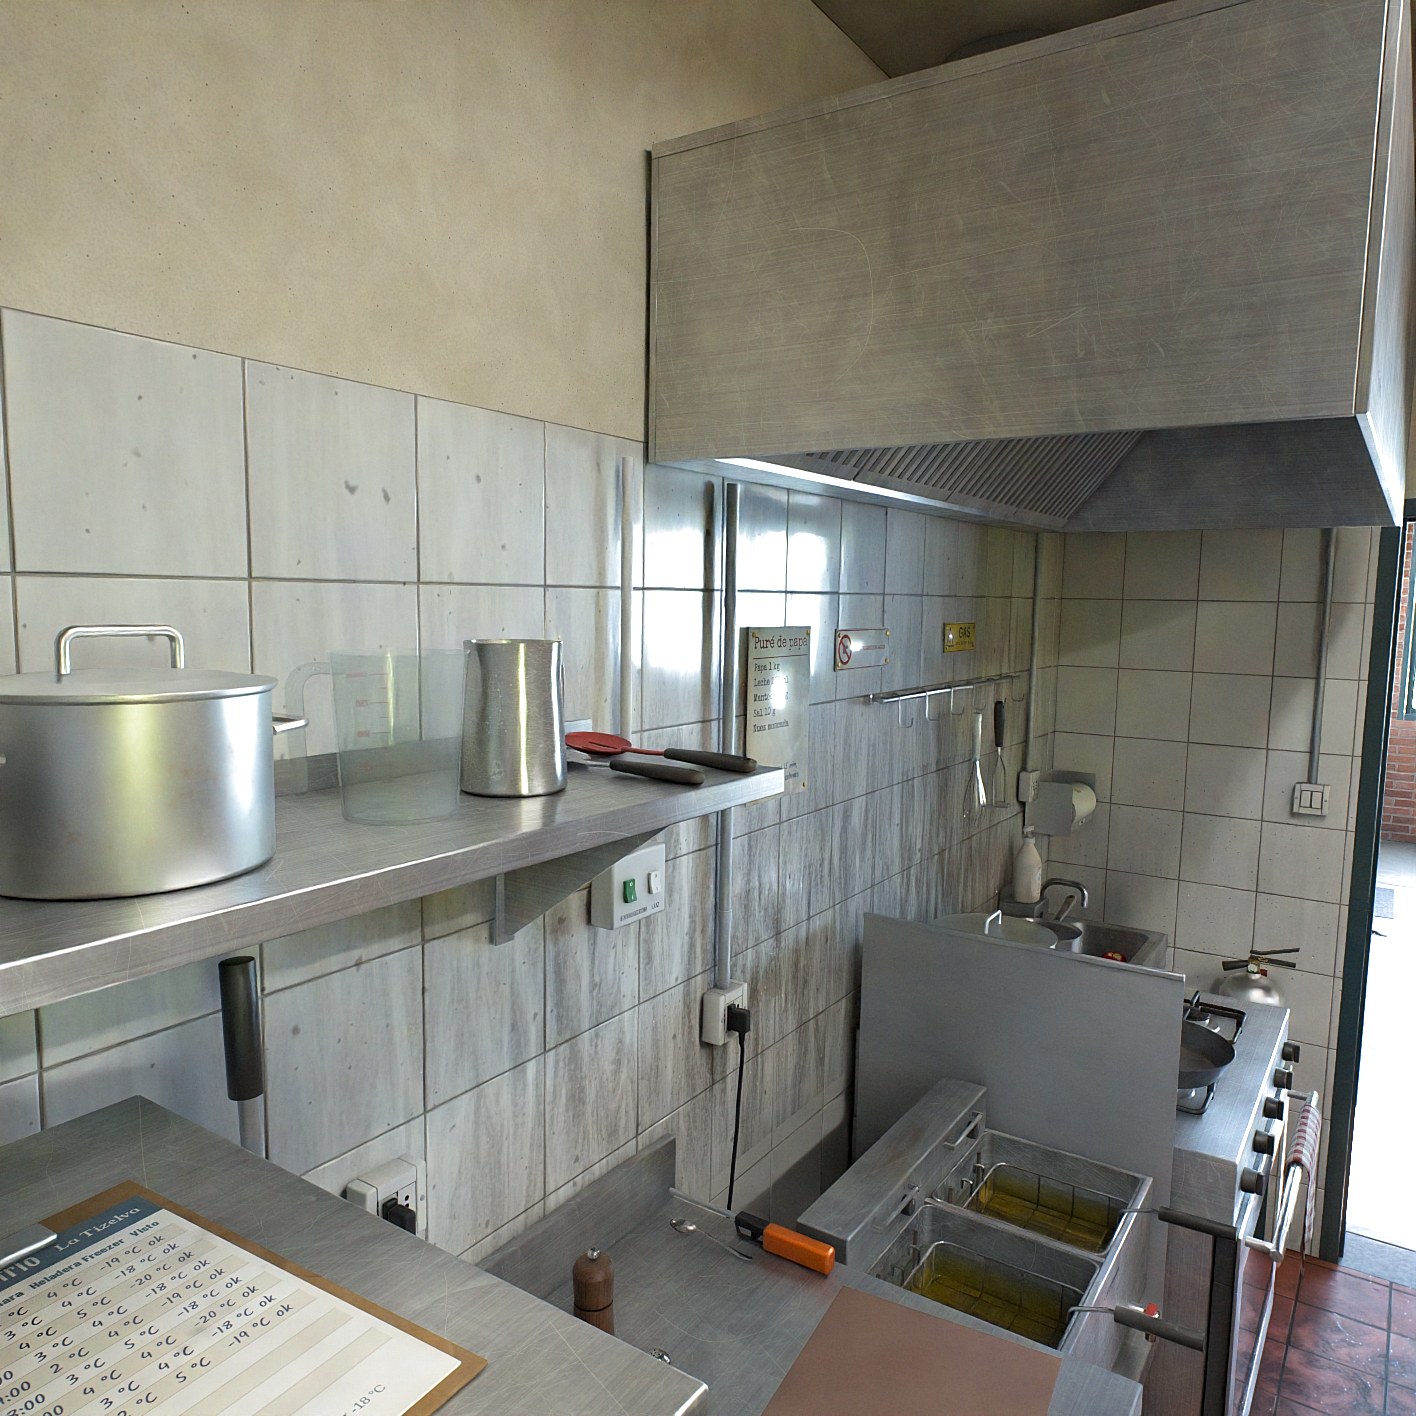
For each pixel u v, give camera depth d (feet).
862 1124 7.071
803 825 6.416
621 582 4.709
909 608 7.496
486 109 3.935
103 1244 2.104
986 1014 6.525
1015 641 9.501
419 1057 4.002
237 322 3.190
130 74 2.887
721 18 5.113
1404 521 9.092
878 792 7.289
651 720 5.058
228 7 3.093
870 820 7.214
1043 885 10.085
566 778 3.552
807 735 6.296
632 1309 4.521
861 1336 4.358
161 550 3.043
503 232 4.053
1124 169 3.630
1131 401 3.678
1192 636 9.966
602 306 4.556
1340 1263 9.734
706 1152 5.769
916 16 5.931
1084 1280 5.253
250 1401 1.705
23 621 2.757
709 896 5.601
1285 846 9.675
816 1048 6.791
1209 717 9.941
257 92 3.190
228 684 2.387
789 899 6.338
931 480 6.533
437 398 3.845
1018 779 9.880
